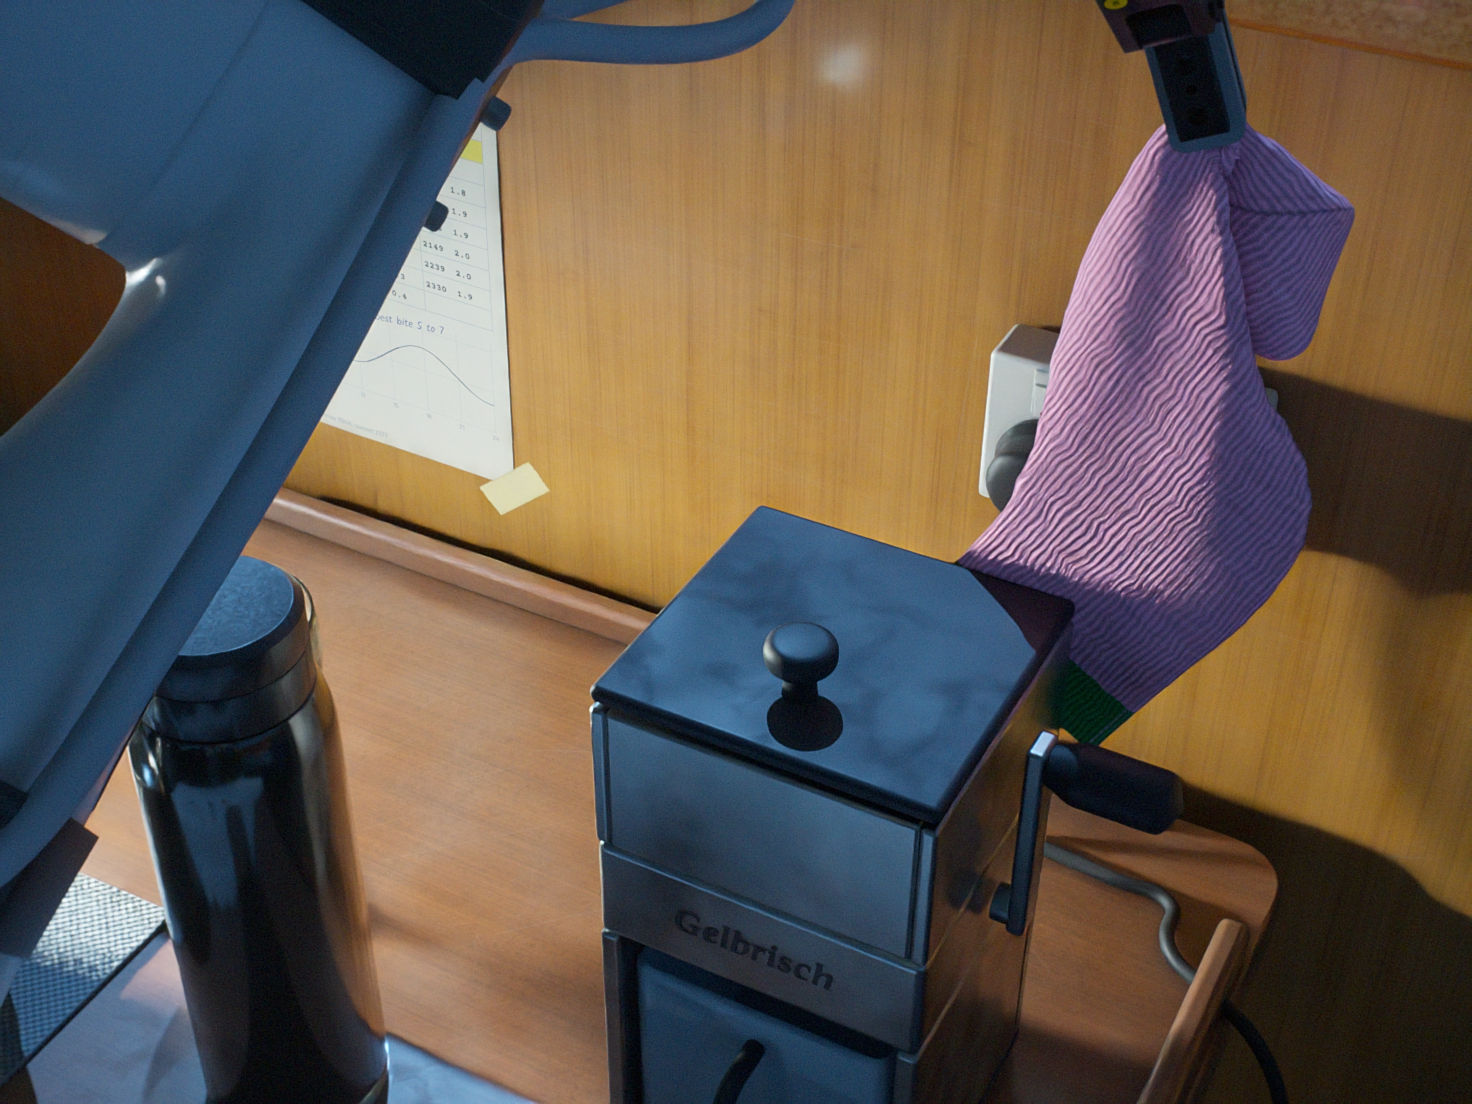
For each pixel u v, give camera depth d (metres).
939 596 0.683
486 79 0.276
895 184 0.849
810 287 0.898
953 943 0.662
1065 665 0.694
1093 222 0.814
